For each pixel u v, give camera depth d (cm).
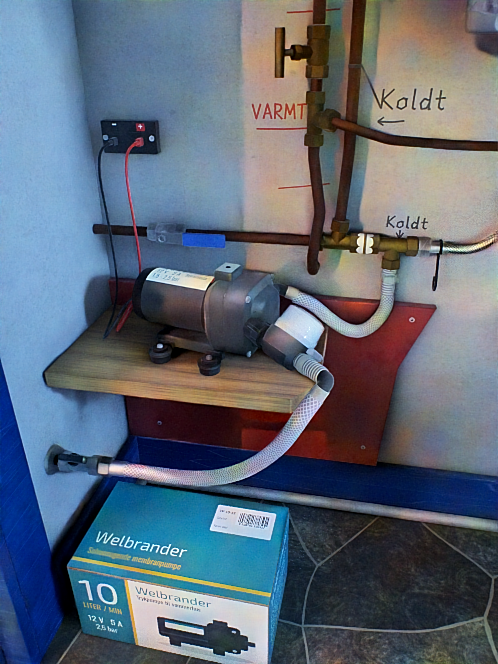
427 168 71.7
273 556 72.9
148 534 76.4
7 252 62.2
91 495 88.6
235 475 64.9
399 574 86.5
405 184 73.2
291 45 64.2
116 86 74.7
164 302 71.9
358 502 97.6
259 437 95.7
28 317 67.3
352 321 82.0
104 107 76.4
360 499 98.1
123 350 75.9
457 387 85.6
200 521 78.3
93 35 72.3
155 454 102.9
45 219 69.2
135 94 74.7
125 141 76.4
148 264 86.4
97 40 72.5
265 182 76.8
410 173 72.4
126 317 81.2
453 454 91.5
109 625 76.1
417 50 65.8
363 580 85.6
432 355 83.9
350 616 80.3
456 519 94.0
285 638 77.5
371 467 94.3
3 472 62.9
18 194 63.4
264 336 62.4
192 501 81.7
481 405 86.2
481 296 78.2
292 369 61.3
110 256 87.1
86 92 75.9
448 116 68.4
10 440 63.8
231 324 67.5
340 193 72.0
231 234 77.7
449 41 64.8
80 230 78.1
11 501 65.0
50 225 70.4
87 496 87.2
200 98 73.3
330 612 80.9
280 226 79.3
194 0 68.1
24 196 64.5
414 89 67.8
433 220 74.6
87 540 75.6
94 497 88.2
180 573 70.8
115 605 73.6
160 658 75.1
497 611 80.8
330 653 75.5
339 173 74.2
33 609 71.8
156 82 73.5
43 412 72.5
